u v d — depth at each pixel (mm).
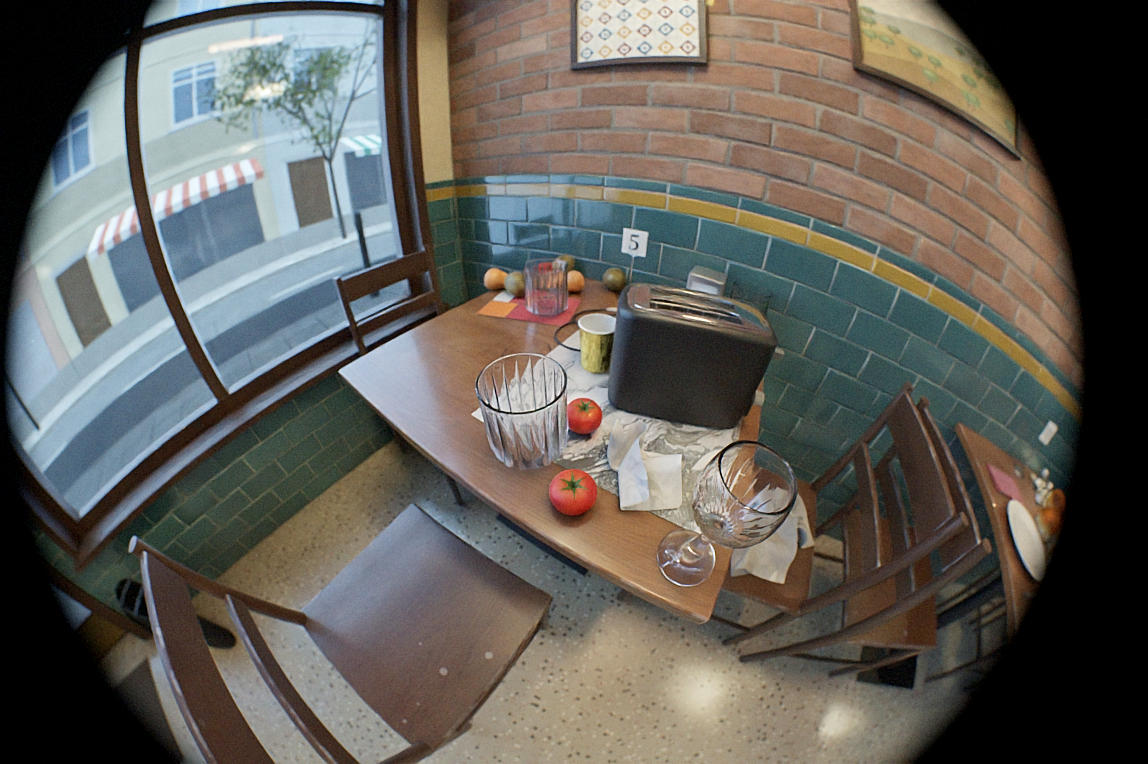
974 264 237
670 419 476
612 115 689
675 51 474
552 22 567
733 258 720
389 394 543
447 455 433
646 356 427
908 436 325
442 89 878
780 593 431
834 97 324
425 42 697
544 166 902
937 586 138
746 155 553
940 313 364
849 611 337
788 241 602
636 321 404
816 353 678
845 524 517
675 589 270
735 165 585
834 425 714
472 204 1164
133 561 300
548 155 873
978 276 236
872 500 363
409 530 601
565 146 822
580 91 688
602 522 348
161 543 435
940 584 134
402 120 865
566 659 674
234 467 732
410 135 891
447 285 1367
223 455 689
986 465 231
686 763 336
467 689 340
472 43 724
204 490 623
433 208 1135
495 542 1012
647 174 739
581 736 463
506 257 1210
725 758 315
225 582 648
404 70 724
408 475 1238
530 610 474
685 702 511
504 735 466
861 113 301
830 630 551
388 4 527
